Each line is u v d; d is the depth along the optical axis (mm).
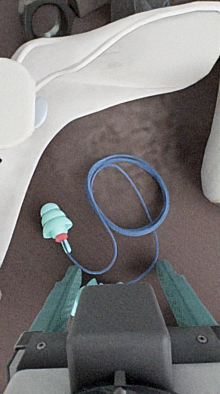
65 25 289
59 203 247
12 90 175
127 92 259
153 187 237
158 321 70
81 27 314
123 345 64
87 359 65
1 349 216
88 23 314
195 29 181
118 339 65
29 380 76
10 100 173
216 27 173
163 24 186
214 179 181
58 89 284
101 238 231
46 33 314
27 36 276
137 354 64
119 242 227
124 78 254
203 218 222
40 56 222
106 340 65
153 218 229
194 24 178
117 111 269
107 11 315
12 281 232
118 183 244
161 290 210
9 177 253
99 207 240
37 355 88
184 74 223
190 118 253
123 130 261
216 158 179
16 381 76
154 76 238
